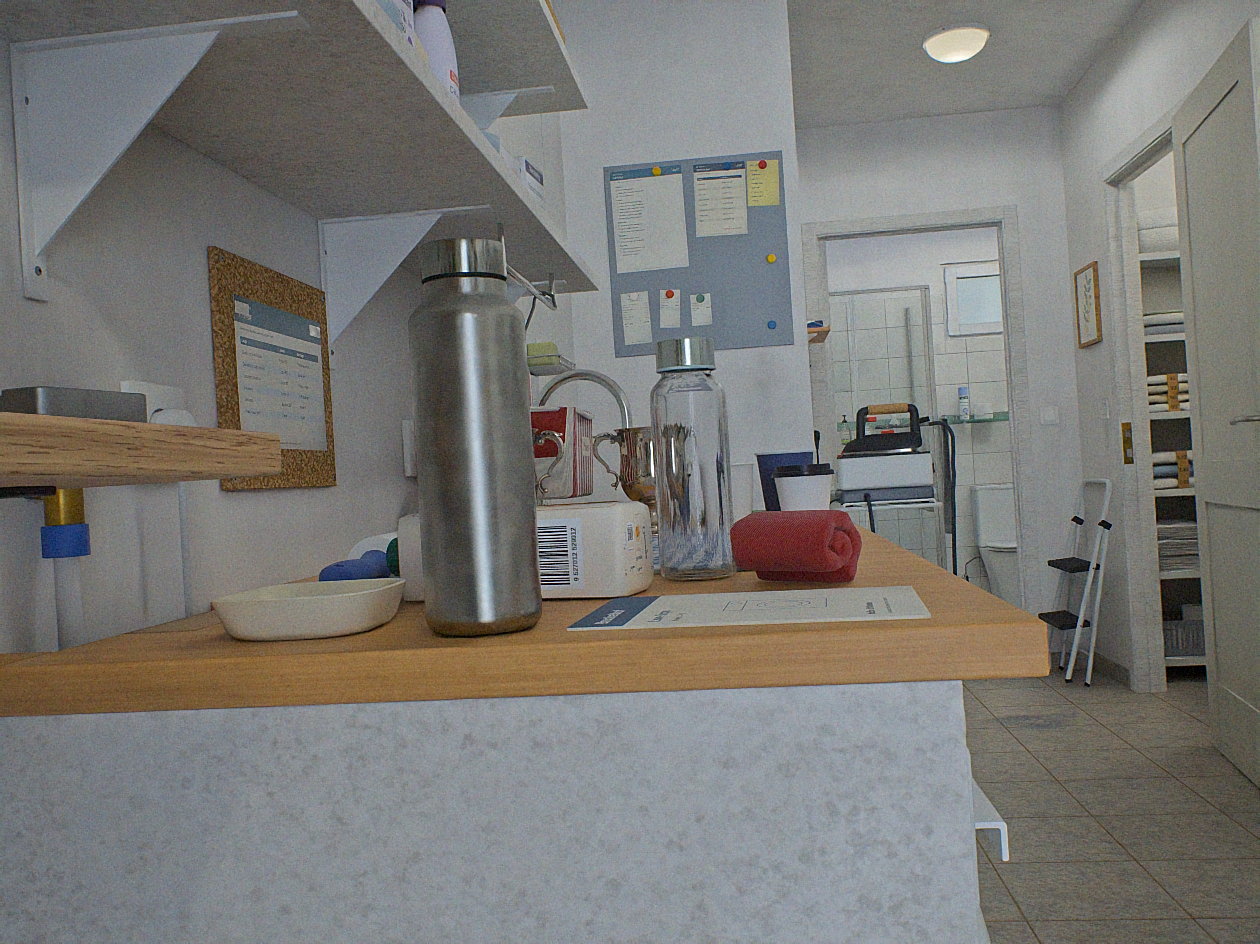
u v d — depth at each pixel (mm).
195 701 625
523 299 2493
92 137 758
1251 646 3034
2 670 639
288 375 1161
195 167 1008
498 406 643
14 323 744
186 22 741
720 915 595
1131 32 3981
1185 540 4486
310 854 622
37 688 636
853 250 7134
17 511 735
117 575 846
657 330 3157
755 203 3124
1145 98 3887
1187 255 3434
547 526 806
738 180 3129
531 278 1747
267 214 1157
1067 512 4909
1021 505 4929
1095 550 4479
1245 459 2998
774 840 592
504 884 609
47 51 762
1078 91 4625
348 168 1096
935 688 582
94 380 832
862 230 5001
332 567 818
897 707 584
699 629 618
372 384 1450
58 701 635
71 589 745
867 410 3239
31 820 641
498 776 609
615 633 623
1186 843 2678
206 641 699
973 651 576
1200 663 4455
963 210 4949
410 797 615
